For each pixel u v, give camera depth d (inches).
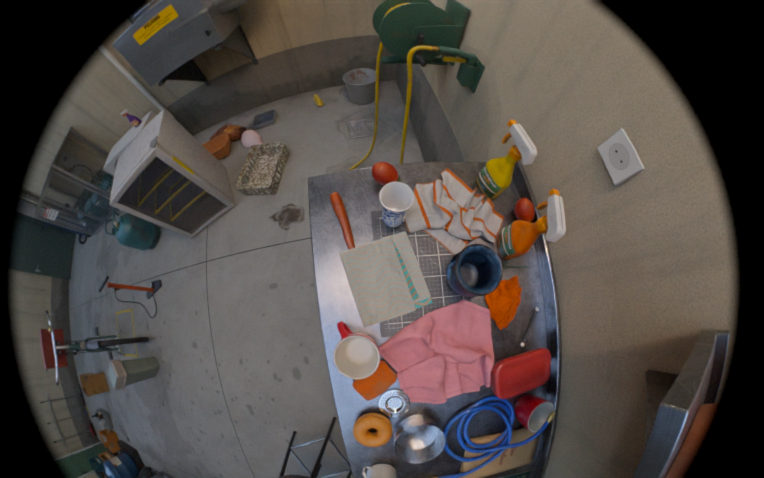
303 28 32.69
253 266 55.22
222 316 54.21
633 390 7.73
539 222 13.90
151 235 52.02
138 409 51.29
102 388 47.41
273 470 49.65
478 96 22.24
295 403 51.82
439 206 19.55
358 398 19.64
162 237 57.22
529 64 10.98
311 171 57.31
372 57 49.01
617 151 7.10
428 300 20.16
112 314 55.36
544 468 16.10
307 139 58.51
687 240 3.31
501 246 19.65
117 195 23.55
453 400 19.40
